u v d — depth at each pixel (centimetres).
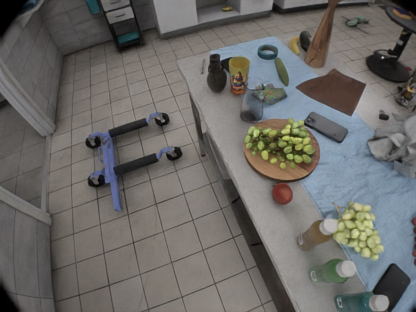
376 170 65.7
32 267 111.1
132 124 174.3
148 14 273.4
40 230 131.5
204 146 143.9
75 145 182.1
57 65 241.9
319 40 85.9
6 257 93.9
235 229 137.1
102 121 195.6
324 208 60.4
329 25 80.4
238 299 115.7
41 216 136.1
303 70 94.3
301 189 64.0
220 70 81.5
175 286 120.9
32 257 114.6
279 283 98.5
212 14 277.2
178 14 246.5
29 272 106.9
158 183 157.8
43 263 122.1
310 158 62.5
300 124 69.7
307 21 281.3
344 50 239.8
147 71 233.0
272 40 109.2
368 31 266.5
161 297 117.9
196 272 124.6
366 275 50.0
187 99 204.6
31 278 106.4
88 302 116.7
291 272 52.1
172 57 244.9
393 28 275.4
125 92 215.9
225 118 81.0
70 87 228.7
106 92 218.2
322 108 81.2
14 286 90.2
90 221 144.4
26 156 179.2
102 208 149.3
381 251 49.0
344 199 61.4
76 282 122.9
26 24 178.9
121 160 170.6
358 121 77.0
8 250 97.5
